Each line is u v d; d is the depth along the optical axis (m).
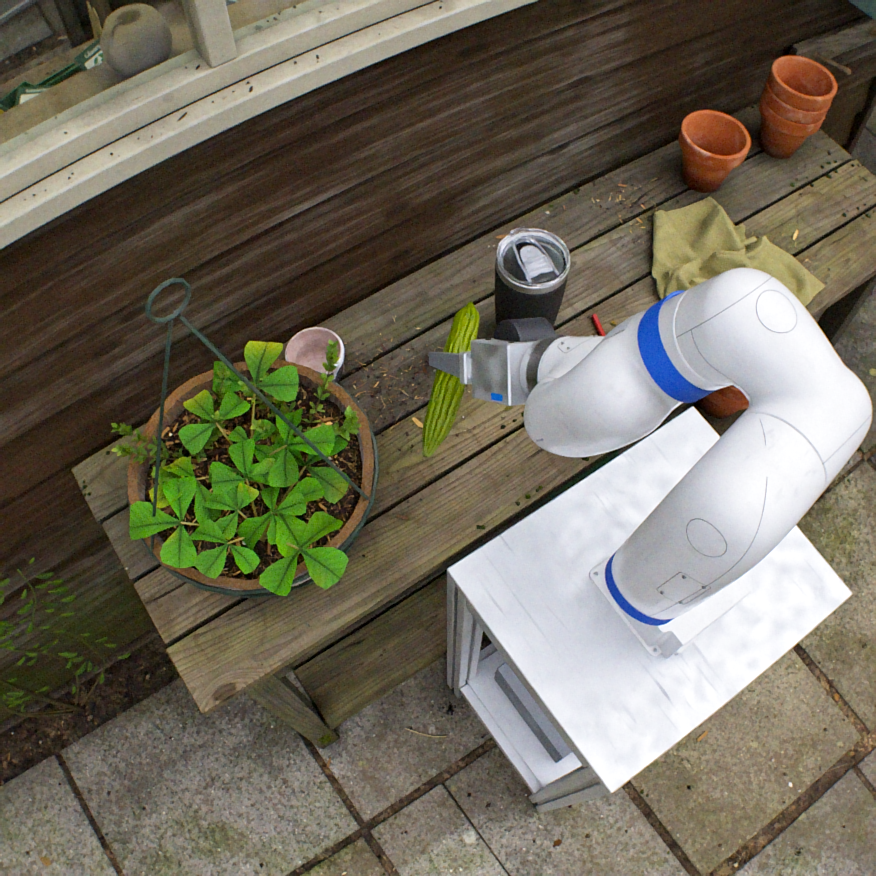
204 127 0.782
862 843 1.542
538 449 1.063
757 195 1.261
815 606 0.973
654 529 0.598
